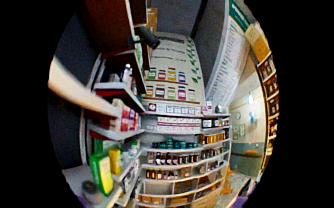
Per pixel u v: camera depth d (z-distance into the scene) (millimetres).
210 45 1061
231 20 393
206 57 1271
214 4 473
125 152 395
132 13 330
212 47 1010
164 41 1640
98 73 343
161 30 1794
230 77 1104
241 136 1498
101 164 132
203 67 1432
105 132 261
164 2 977
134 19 384
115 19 165
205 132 1188
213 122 975
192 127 939
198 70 1493
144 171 891
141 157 955
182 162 874
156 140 1115
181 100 1288
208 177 872
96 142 279
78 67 165
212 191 657
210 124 962
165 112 963
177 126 940
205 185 725
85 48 176
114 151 258
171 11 1208
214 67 1067
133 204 258
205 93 1452
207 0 572
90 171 147
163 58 1472
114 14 142
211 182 736
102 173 122
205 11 854
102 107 153
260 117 663
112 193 121
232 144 1902
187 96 1314
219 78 1168
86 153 211
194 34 1638
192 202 593
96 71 309
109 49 309
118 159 272
